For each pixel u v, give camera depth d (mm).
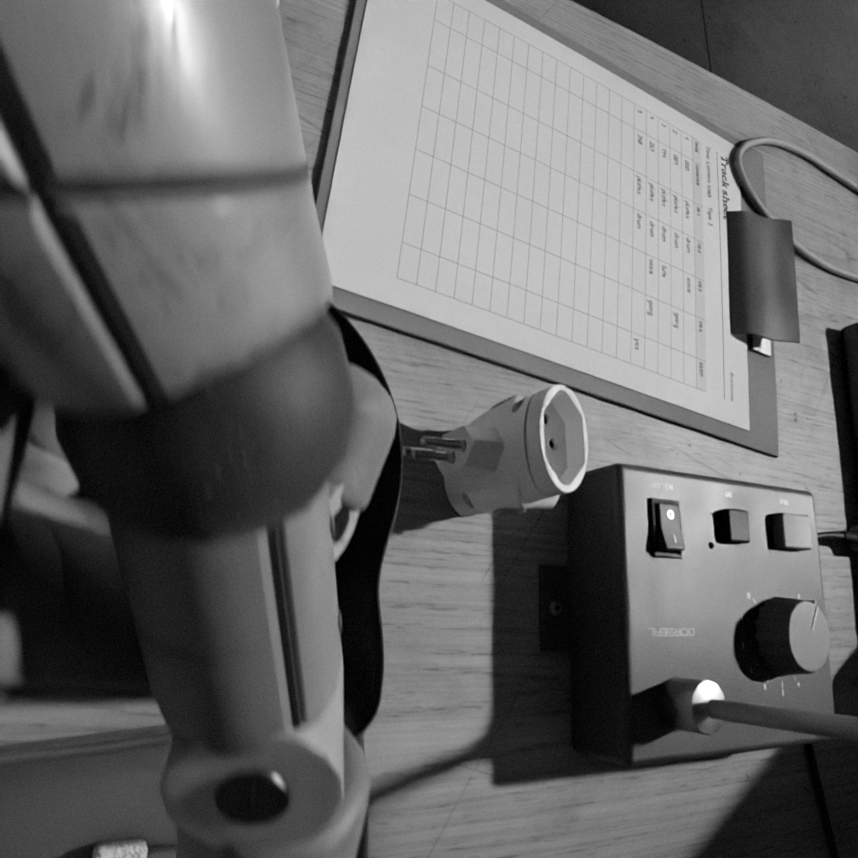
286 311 51
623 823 324
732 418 416
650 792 335
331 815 75
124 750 235
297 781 72
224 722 66
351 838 81
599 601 315
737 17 1977
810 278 497
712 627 321
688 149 456
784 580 351
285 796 72
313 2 347
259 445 52
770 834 365
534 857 300
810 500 375
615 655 300
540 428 253
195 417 51
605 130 421
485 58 388
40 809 220
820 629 329
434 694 296
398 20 365
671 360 402
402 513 308
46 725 230
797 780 383
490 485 282
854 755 410
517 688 315
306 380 55
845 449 471
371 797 274
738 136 495
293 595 64
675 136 452
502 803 299
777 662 325
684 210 439
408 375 325
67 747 213
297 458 55
